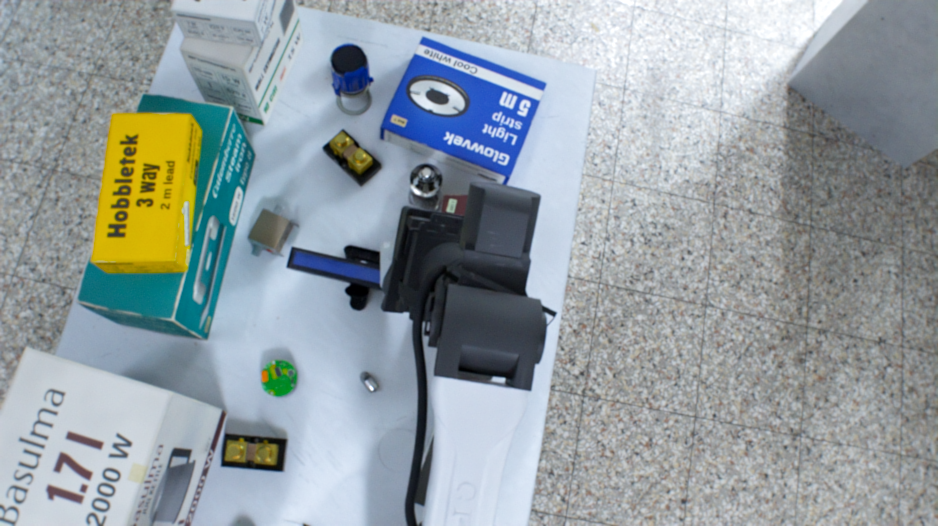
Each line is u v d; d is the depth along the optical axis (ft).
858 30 5.703
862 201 6.431
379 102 3.478
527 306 1.538
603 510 5.426
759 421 5.741
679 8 6.850
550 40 6.593
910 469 5.741
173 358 3.036
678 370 5.801
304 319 3.140
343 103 3.459
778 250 6.200
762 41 6.838
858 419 5.824
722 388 5.792
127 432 2.213
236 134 2.980
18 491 2.125
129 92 6.050
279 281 3.178
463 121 3.353
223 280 3.155
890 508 5.630
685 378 5.787
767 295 6.067
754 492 5.570
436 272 1.626
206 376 3.028
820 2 7.063
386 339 3.150
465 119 3.357
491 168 3.296
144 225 2.532
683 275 6.044
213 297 3.049
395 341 3.151
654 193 6.240
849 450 5.740
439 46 3.459
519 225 1.640
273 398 3.030
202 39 2.884
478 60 3.456
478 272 1.663
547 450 5.519
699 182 6.315
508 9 6.650
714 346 5.889
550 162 3.472
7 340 5.355
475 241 1.699
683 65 6.659
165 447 2.317
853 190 6.455
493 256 1.654
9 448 2.158
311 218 3.276
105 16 6.244
